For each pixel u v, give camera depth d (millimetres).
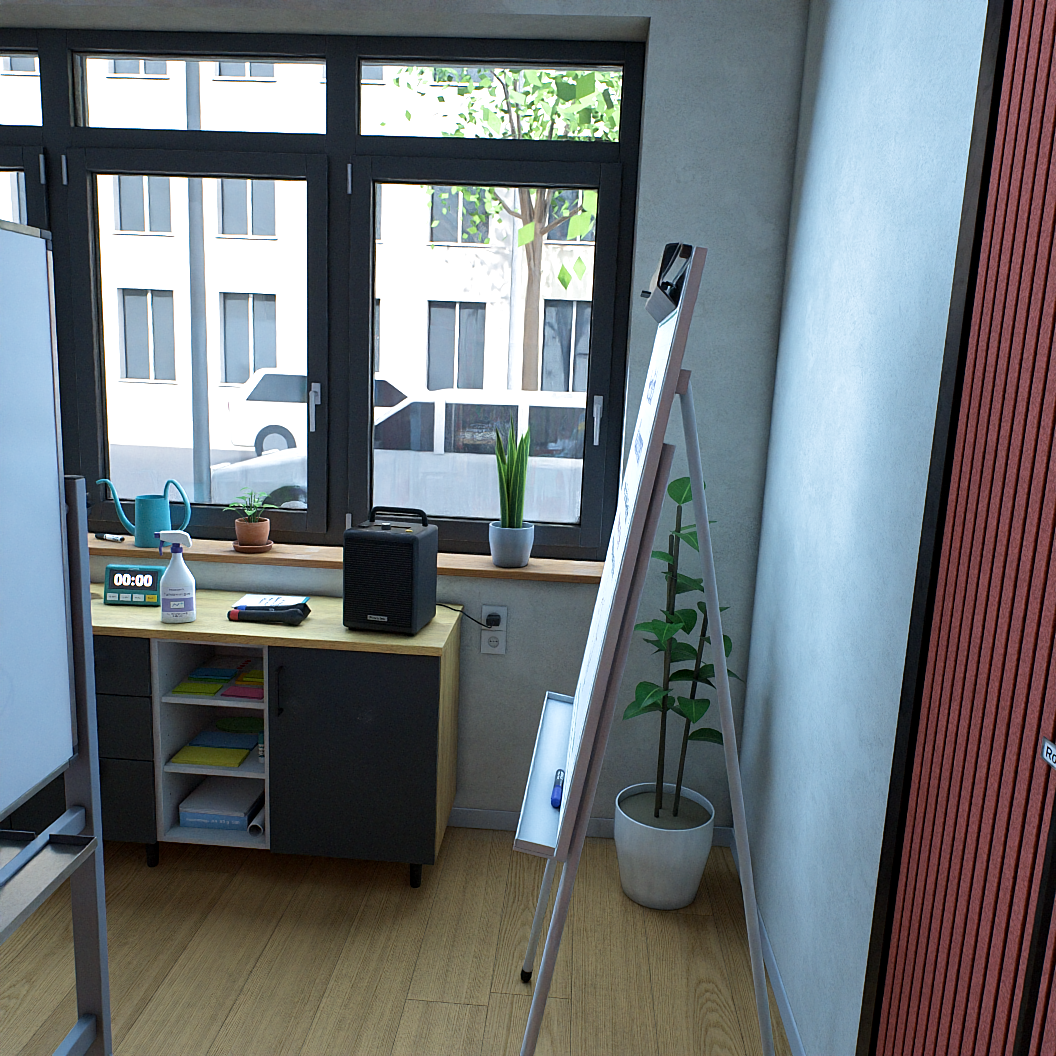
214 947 2400
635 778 2999
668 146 2635
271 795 2612
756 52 2573
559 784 1735
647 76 2605
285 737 2576
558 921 1565
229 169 2904
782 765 2376
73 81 2932
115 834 2670
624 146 2831
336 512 3109
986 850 969
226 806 2736
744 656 2897
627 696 2949
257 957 2368
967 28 1430
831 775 1939
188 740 2821
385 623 2554
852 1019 1721
